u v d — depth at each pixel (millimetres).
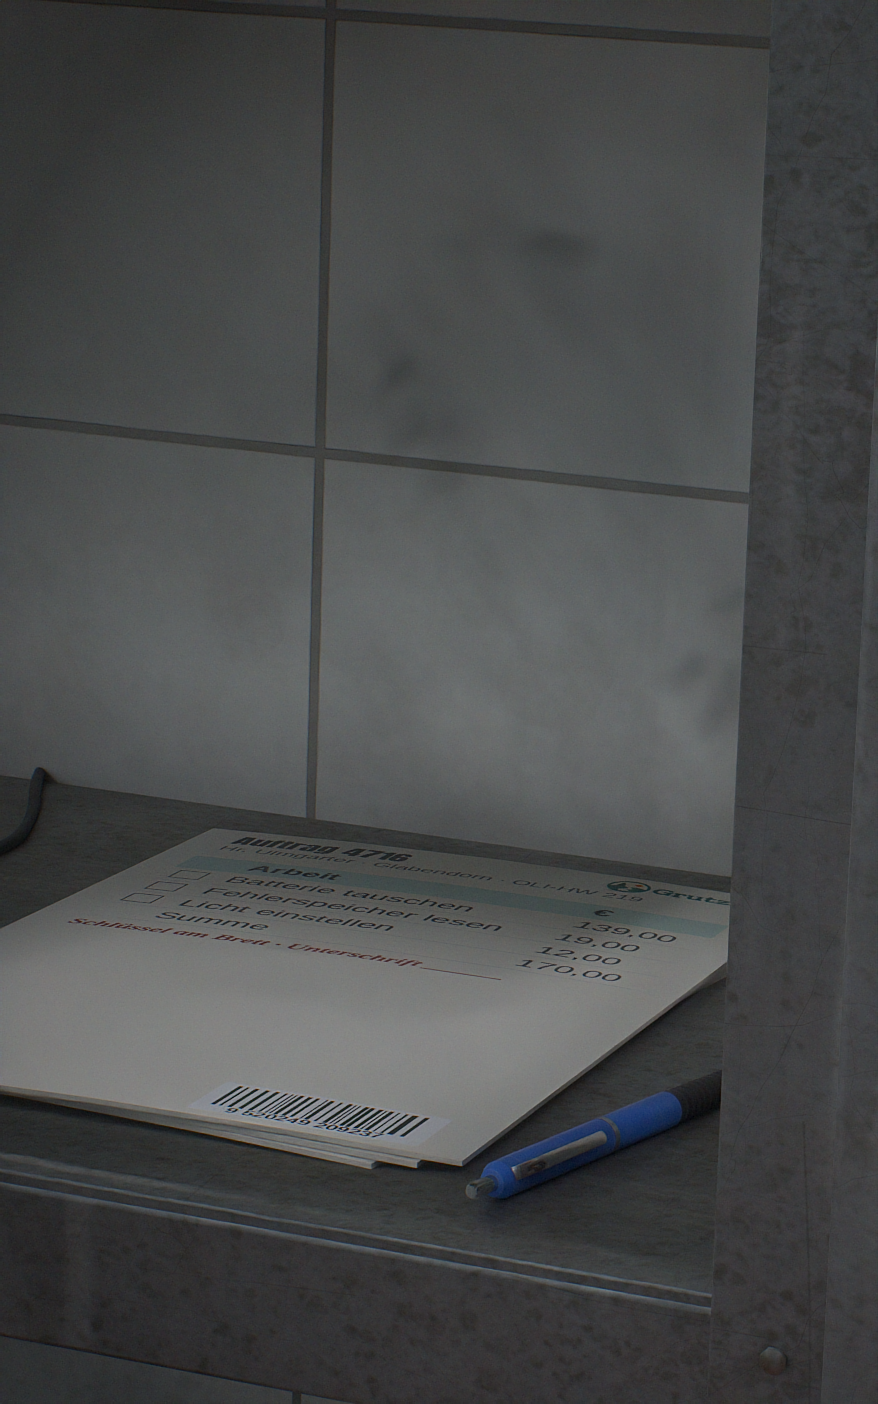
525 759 1390
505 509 1376
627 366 1351
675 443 1350
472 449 1376
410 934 1244
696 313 1339
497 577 1381
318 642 1410
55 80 1407
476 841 1402
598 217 1345
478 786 1398
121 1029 1126
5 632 1453
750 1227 949
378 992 1179
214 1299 1008
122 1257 1015
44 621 1446
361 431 1390
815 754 923
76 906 1259
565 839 1390
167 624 1429
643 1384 970
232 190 1391
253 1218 1001
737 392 1339
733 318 1335
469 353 1370
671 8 1324
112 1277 1017
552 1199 1024
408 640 1397
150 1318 1015
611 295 1349
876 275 897
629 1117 1066
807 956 932
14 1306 1029
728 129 1324
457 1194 1024
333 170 1376
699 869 1374
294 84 1376
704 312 1338
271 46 1376
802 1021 935
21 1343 1504
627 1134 1062
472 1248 984
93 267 1415
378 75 1364
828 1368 772
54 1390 1503
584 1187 1034
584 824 1386
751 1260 951
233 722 1427
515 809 1394
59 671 1448
